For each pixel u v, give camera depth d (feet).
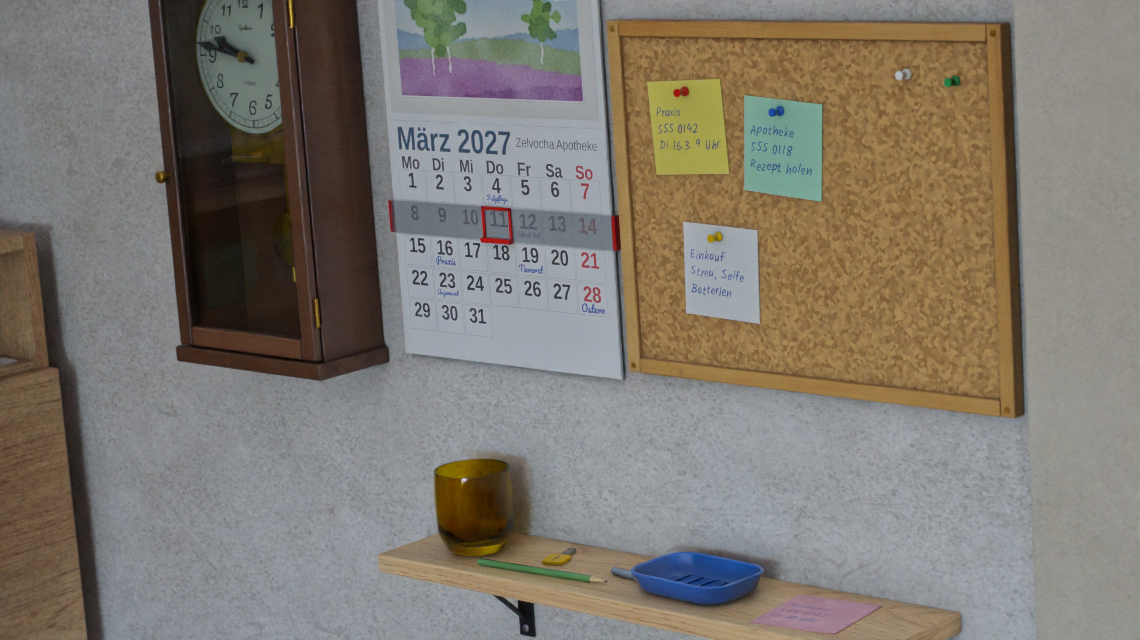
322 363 9.175
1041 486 7.472
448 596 9.435
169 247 10.103
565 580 8.549
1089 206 7.199
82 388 10.634
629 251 8.487
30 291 10.408
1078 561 7.437
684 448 8.564
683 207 8.326
